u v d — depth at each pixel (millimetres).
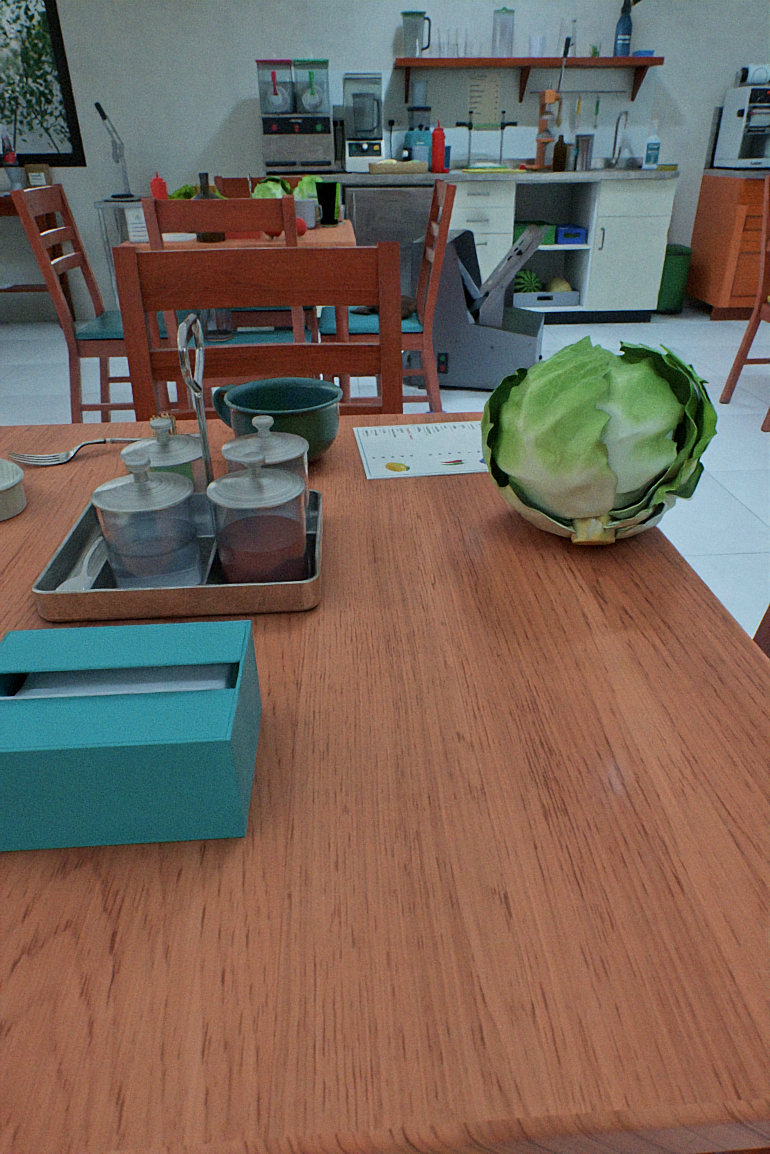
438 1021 276
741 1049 267
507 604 523
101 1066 264
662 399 532
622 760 391
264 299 1125
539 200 4898
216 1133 246
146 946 303
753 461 2759
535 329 3488
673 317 4969
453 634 492
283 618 511
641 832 351
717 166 4794
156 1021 277
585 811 362
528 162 4777
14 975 293
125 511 475
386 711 427
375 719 421
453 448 784
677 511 2396
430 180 4271
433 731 412
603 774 383
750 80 4501
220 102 4521
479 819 358
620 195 4401
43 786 326
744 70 4491
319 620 508
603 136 4746
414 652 475
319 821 358
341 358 1149
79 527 585
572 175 4308
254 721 396
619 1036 271
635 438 523
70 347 2666
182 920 313
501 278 3363
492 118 4652
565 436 523
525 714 423
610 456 524
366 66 4481
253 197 2871
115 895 324
